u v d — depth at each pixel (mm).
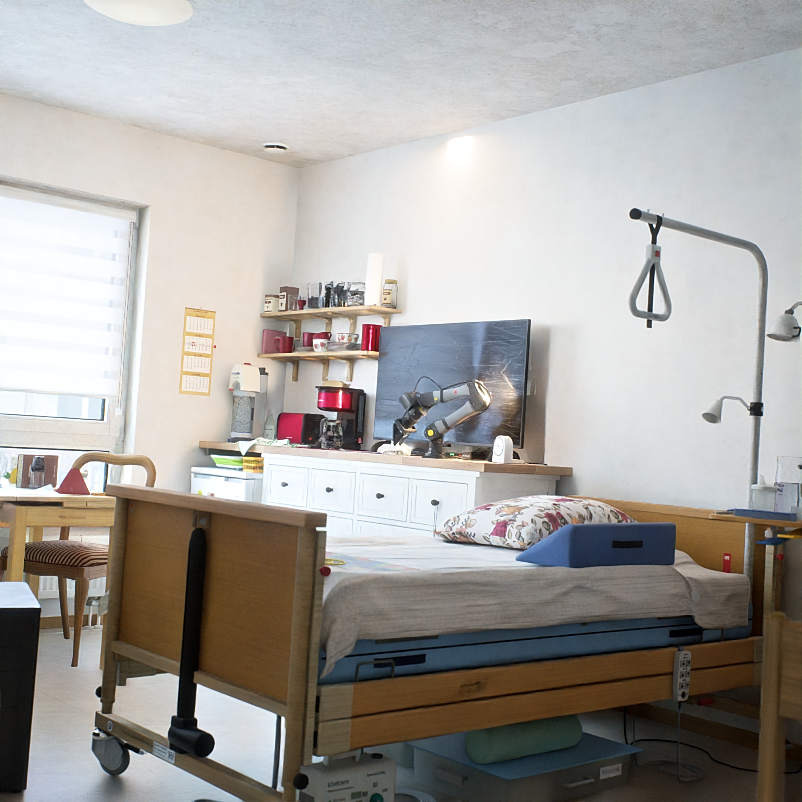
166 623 3274
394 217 6086
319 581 2787
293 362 6628
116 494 3449
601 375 4949
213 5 4281
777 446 4294
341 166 6473
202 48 4769
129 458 5478
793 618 4197
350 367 6247
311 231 6648
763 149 4431
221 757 3711
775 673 1656
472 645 3188
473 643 3188
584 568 3485
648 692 3632
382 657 2975
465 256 5649
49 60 5067
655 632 3733
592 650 3534
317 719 2791
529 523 4063
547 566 3662
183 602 3213
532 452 5220
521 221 5377
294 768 2741
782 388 4295
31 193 5775
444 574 3096
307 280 6643
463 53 4624
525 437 5259
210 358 6401
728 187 4537
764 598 4124
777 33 4215
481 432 5266
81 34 4700
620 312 4896
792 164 4333
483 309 5527
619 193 4947
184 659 3095
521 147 5413
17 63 5142
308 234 6668
